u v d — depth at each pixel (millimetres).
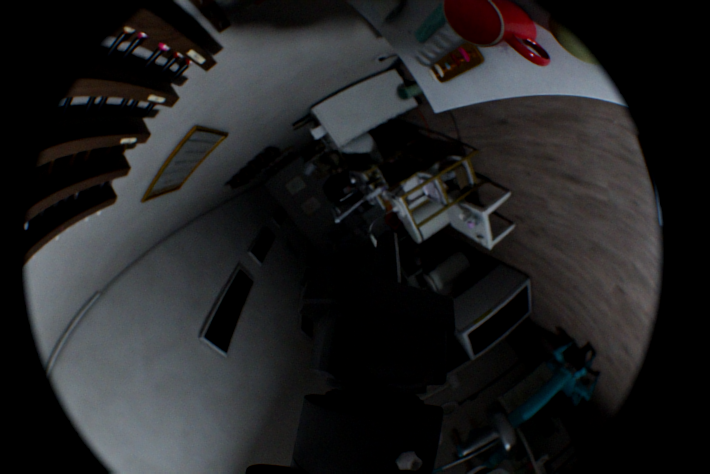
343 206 5779
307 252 5363
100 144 113
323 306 110
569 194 528
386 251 154
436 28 146
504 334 1387
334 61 677
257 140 1272
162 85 171
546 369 1006
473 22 61
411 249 4454
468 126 1049
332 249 6242
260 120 938
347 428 63
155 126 309
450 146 1433
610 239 295
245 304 2023
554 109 336
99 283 517
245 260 2577
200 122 505
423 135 1711
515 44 50
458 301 1689
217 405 991
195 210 1651
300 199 5514
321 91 1062
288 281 3417
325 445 60
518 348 1773
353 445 57
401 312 110
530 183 812
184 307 1293
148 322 890
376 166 1877
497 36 56
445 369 100
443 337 112
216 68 298
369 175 2163
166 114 310
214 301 1670
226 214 2697
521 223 1096
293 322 2776
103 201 226
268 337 2094
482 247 1942
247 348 1700
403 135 2105
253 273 2589
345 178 4212
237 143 1026
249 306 2127
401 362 96
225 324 1590
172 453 390
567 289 762
